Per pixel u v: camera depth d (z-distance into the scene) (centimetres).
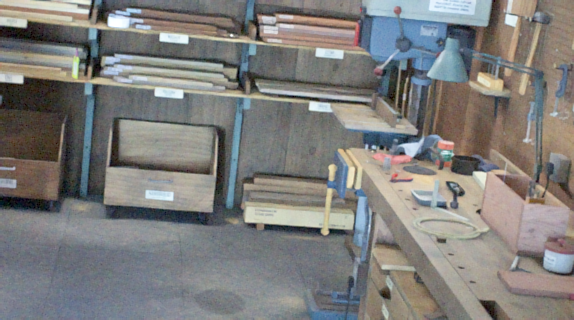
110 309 508.9
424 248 343.8
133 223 638.5
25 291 519.0
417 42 506.9
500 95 472.8
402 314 382.3
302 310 534.4
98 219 638.5
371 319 428.2
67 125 675.3
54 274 544.7
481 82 486.3
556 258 334.0
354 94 655.5
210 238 627.2
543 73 414.7
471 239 359.1
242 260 596.2
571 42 410.3
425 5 499.6
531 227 346.0
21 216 628.3
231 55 676.0
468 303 299.8
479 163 446.7
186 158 677.2
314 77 684.1
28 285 526.8
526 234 346.4
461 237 357.4
